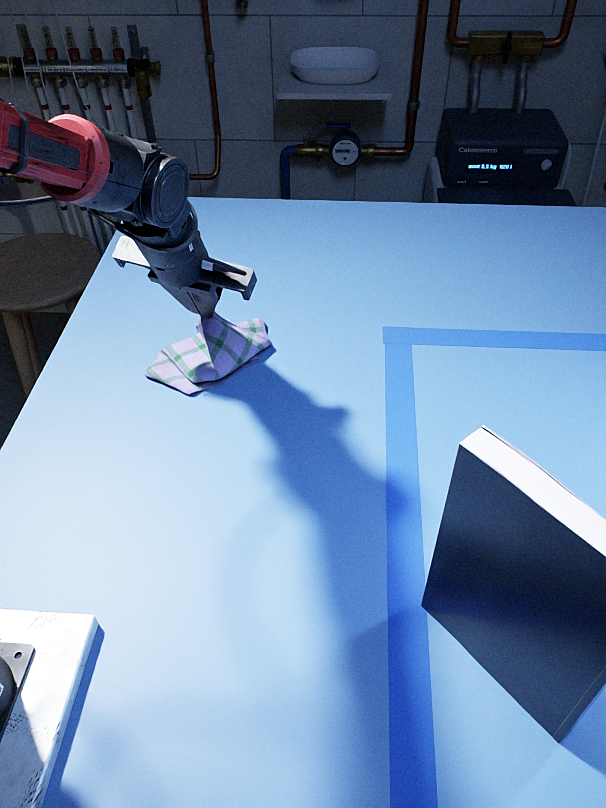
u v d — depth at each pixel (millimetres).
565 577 390
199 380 749
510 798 458
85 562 596
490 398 740
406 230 999
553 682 451
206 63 1640
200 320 776
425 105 1682
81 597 571
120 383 765
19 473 671
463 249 959
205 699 509
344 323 839
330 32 1575
